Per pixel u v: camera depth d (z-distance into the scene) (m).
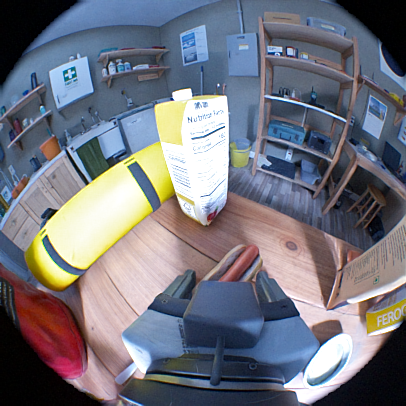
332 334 0.051
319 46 0.342
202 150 0.123
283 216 0.224
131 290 0.146
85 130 1.000
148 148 0.203
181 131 0.106
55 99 0.452
